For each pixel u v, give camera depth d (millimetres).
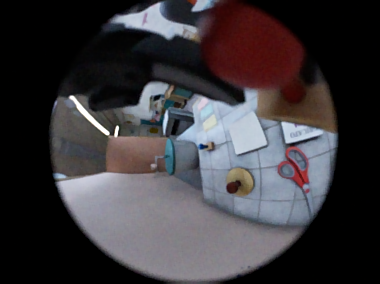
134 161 1226
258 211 112
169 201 346
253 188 152
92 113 1103
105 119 2012
